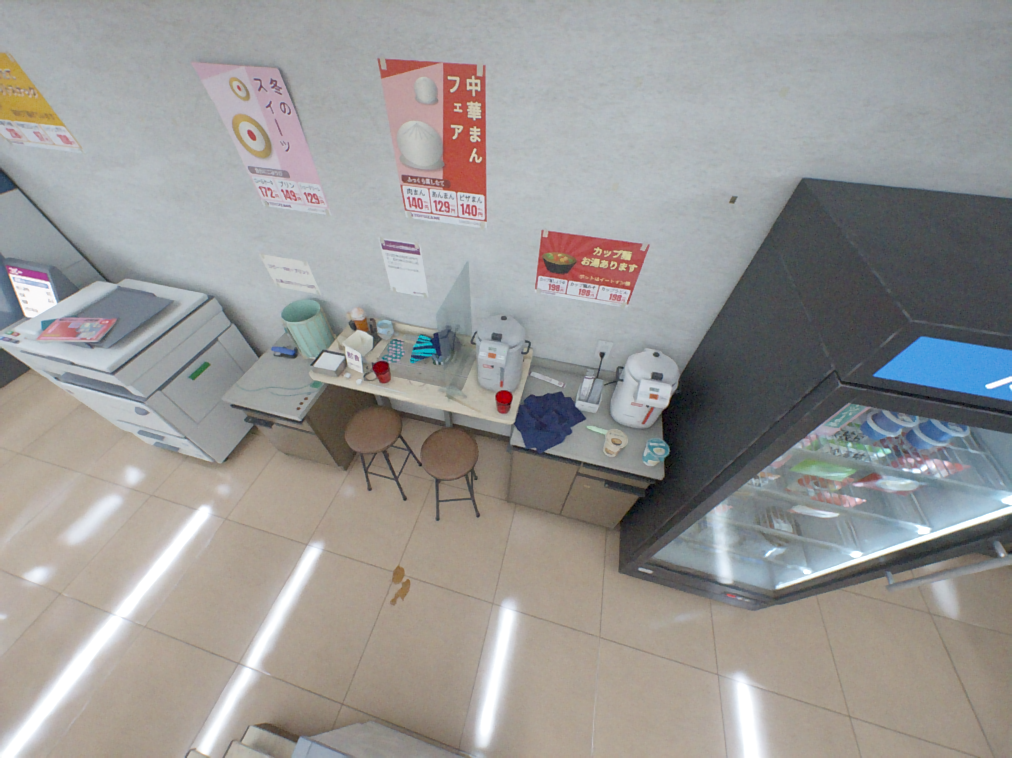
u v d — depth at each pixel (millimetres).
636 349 1740
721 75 973
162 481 2471
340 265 1840
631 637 1922
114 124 1577
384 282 1847
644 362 1523
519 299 1703
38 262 2163
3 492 2409
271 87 1282
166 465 2549
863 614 2001
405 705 1737
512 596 2041
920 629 1958
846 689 1792
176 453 2612
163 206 1860
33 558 2146
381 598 2029
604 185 1246
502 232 1474
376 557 2168
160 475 2499
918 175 1017
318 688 1775
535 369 1971
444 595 2041
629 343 1724
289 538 2235
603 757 1630
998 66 842
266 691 1766
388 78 1179
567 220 1369
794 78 941
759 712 1733
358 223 1625
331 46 1156
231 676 1801
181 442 2301
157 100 1444
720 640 1917
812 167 1065
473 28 1034
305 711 1720
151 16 1228
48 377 2247
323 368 1840
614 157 1177
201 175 1656
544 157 1231
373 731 1422
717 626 1958
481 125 1209
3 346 2041
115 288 2096
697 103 1027
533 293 1656
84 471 2513
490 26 1022
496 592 2054
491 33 1032
